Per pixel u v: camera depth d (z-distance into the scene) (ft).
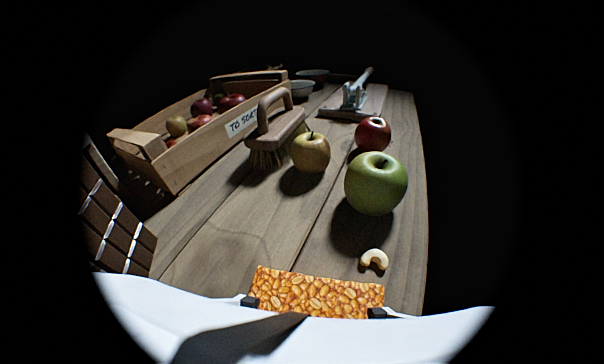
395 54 5.453
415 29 4.472
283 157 1.024
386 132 0.841
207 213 0.769
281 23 6.080
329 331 0.184
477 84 3.677
